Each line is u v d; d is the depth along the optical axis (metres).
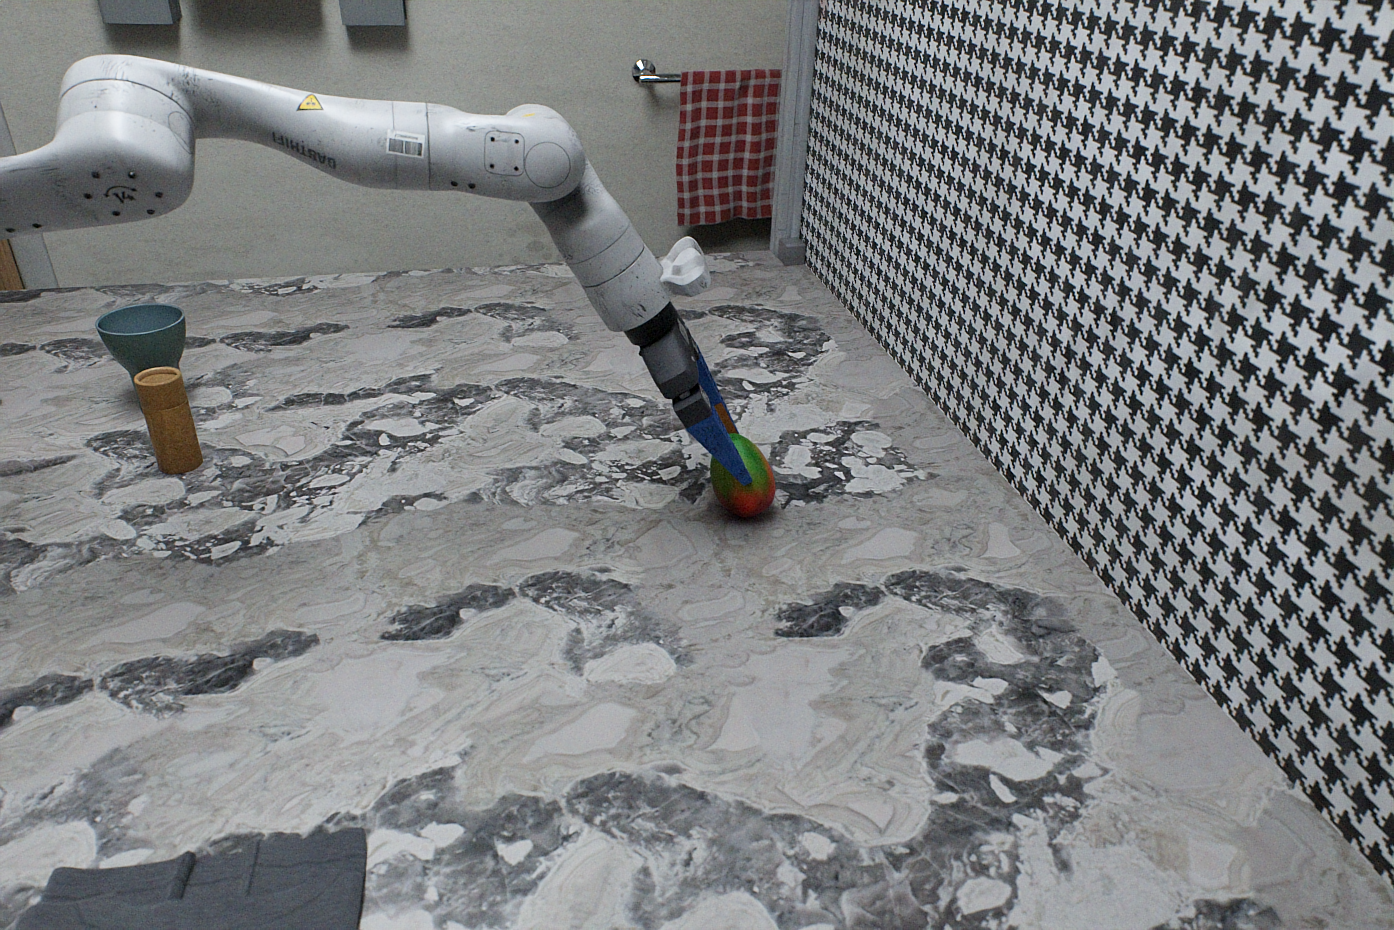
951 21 1.221
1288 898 0.733
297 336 1.478
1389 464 0.708
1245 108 0.800
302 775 0.799
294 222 2.026
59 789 0.784
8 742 0.823
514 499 1.134
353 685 0.883
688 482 1.174
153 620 0.949
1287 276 0.776
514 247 2.150
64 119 0.769
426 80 1.952
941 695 0.892
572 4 1.944
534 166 0.854
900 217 1.402
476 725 0.847
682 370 0.965
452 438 1.244
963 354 1.267
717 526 1.100
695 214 2.120
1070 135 1.017
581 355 1.452
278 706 0.861
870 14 1.436
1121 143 0.944
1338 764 0.777
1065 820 0.783
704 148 2.059
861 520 1.118
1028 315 1.118
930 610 0.990
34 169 0.765
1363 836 0.762
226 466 1.176
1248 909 0.724
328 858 0.731
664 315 0.976
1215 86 0.828
